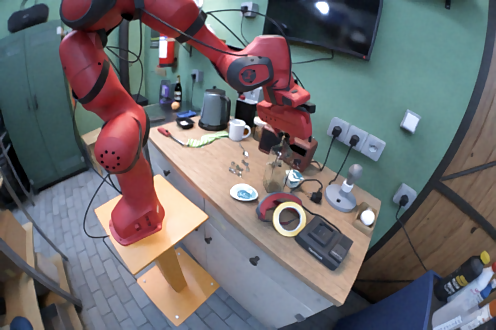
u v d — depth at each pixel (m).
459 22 0.222
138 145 0.389
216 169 0.769
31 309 0.271
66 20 0.148
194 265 1.240
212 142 0.941
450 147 0.494
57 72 1.004
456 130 0.413
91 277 0.928
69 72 0.239
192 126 1.036
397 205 0.704
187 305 0.987
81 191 1.532
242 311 1.025
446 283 0.318
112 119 0.361
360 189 0.807
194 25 0.319
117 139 0.322
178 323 0.871
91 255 1.064
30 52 0.655
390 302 0.545
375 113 0.659
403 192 0.628
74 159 1.576
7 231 0.369
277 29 0.733
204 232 0.851
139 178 0.462
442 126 0.458
